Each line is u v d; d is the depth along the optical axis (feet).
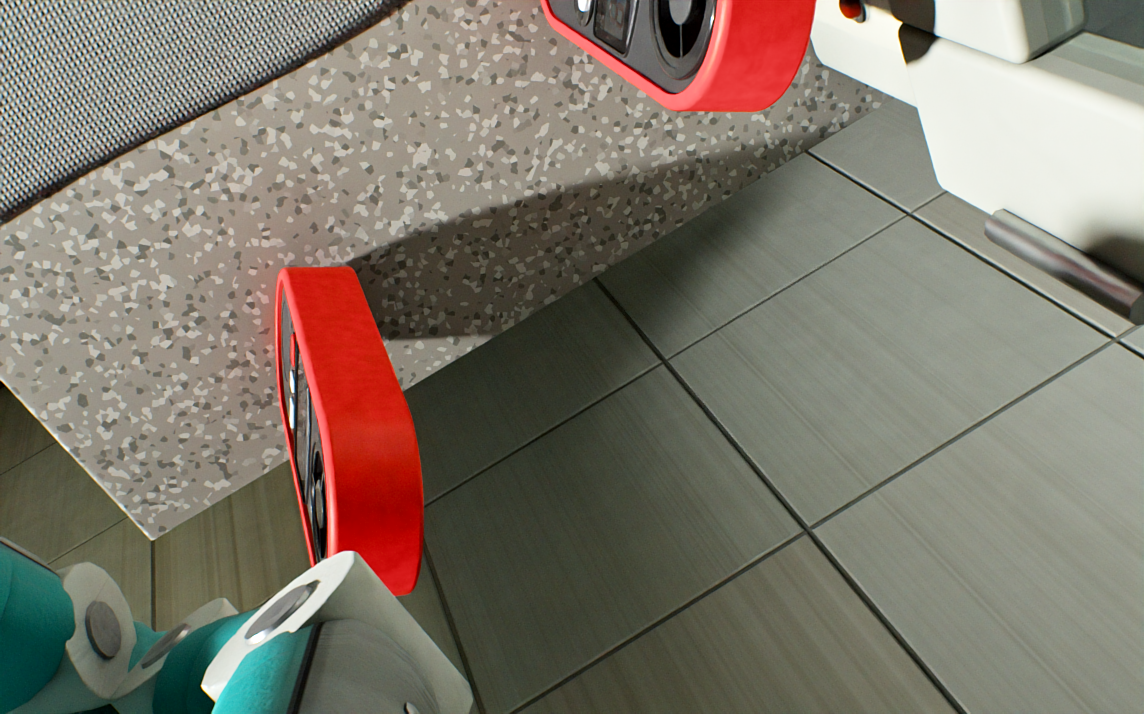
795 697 1.740
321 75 1.016
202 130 1.003
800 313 2.460
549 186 1.137
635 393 2.490
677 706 1.818
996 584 1.743
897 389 2.157
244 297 1.085
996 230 0.803
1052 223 0.761
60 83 0.946
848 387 2.219
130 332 1.063
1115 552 1.700
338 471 0.769
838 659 1.760
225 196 1.036
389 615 0.332
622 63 0.847
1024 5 0.676
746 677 1.805
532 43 1.066
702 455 2.246
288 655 0.293
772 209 2.827
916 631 1.739
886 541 1.894
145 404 1.100
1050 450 1.896
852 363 2.267
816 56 1.169
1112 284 0.709
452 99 1.065
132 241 1.027
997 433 1.972
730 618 1.908
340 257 1.098
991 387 2.060
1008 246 0.794
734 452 2.214
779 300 2.528
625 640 1.971
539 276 1.179
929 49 0.786
